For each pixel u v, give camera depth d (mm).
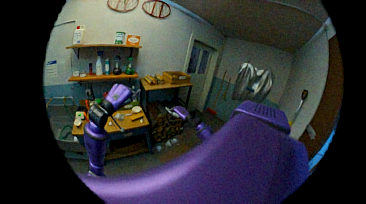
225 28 1544
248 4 567
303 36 362
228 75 2229
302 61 554
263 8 497
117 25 589
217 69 2387
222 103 2384
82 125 266
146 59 1029
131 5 578
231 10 829
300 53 620
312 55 282
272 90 1428
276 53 1295
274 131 92
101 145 153
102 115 208
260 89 1597
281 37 792
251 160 51
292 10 225
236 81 2078
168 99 1550
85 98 492
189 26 1273
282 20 462
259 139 80
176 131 1515
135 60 927
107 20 467
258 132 94
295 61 833
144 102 1216
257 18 740
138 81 1050
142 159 837
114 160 545
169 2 868
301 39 438
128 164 631
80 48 321
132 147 769
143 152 969
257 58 1651
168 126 1285
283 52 1161
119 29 629
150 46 999
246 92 1882
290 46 814
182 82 1237
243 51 1882
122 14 565
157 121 1078
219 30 1779
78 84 388
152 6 758
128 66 885
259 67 1638
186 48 1417
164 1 817
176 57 1352
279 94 1298
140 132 728
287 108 760
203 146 77
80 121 266
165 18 960
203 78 2346
